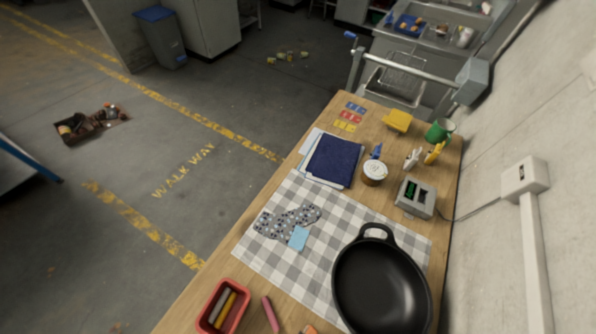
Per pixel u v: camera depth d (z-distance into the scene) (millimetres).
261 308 568
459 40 1475
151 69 2637
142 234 1499
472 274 554
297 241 671
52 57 2660
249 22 3181
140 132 2039
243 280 603
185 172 1812
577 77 540
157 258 1416
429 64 1551
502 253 498
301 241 672
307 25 3633
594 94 471
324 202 758
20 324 1184
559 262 377
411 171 862
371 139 953
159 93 2384
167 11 2306
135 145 1946
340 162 852
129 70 2505
